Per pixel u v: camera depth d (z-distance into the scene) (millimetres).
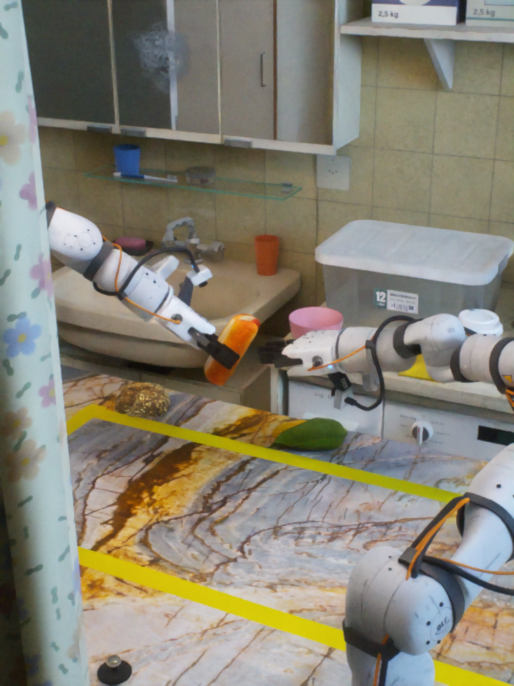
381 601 1080
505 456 1207
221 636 1496
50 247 1637
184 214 2881
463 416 2066
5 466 572
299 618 1531
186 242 2817
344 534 1729
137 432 2057
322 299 2792
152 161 2862
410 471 1913
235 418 2108
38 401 577
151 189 2897
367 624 1101
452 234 2361
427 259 2207
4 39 503
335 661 1446
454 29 2165
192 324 1744
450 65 2384
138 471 1920
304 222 2730
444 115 2465
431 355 1558
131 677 1419
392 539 1714
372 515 1780
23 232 540
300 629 1508
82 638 718
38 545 606
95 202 2996
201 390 2621
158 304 1727
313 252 2751
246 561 1661
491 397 1986
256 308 2536
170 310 1728
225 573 1633
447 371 1556
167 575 1629
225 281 2748
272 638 1491
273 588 1597
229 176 2775
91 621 1528
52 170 3020
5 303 543
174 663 1444
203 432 2055
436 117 2475
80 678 660
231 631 1506
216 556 1674
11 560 653
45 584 618
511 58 2350
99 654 1463
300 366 1702
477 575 1112
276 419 2103
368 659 1133
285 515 1782
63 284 2775
